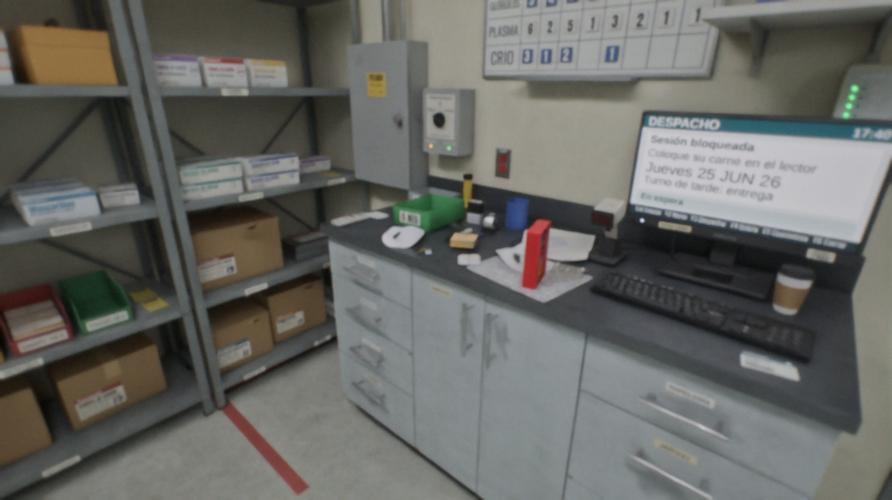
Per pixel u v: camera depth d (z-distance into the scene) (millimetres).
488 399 1257
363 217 1616
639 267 1230
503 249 1247
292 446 1728
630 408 957
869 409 1138
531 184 1636
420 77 1798
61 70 1284
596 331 936
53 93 1268
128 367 1725
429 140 1787
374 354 1607
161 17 1793
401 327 1449
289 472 1611
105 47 1348
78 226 1382
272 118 2254
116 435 1620
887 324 1071
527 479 1236
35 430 1525
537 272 1060
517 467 1251
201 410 1911
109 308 1680
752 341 858
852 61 993
